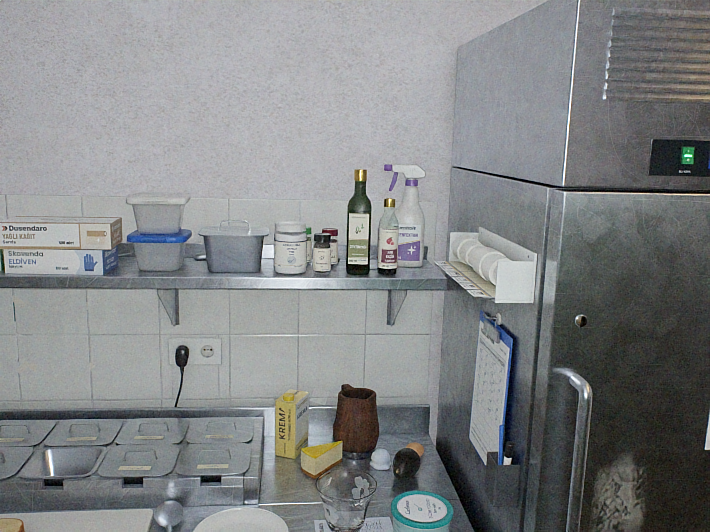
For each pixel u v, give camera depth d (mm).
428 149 1883
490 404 1454
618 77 1086
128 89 1778
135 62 1767
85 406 1936
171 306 1838
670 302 1175
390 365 1997
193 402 1963
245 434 1794
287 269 1659
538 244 1221
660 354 1192
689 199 1141
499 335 1398
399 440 1951
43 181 1804
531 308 1254
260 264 1693
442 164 1895
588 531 1250
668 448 1231
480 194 1593
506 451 1297
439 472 1771
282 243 1648
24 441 1720
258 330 1939
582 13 1067
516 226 1340
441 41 1829
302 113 1832
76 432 1779
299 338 1955
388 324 1968
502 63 1436
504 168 1417
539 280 1216
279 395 1984
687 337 1191
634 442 1222
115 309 1889
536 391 1233
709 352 1201
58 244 1596
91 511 1519
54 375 1909
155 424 1840
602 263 1149
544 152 1196
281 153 1848
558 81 1136
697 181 1140
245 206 1866
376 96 1841
